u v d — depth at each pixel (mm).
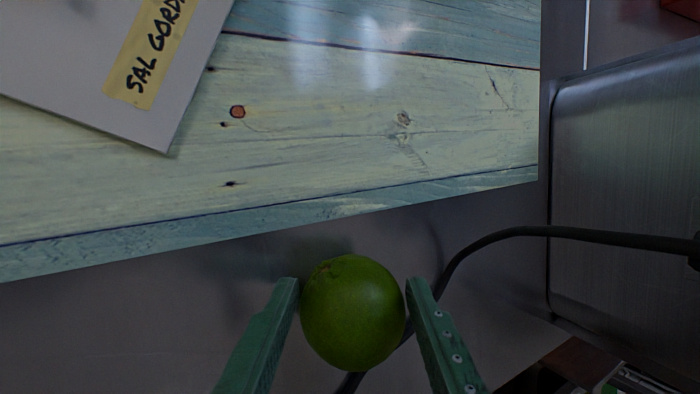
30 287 128
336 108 189
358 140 199
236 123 161
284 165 176
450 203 250
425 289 155
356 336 145
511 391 1450
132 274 145
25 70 115
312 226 190
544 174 316
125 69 130
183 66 140
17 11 113
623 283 271
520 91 281
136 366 150
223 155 159
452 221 253
